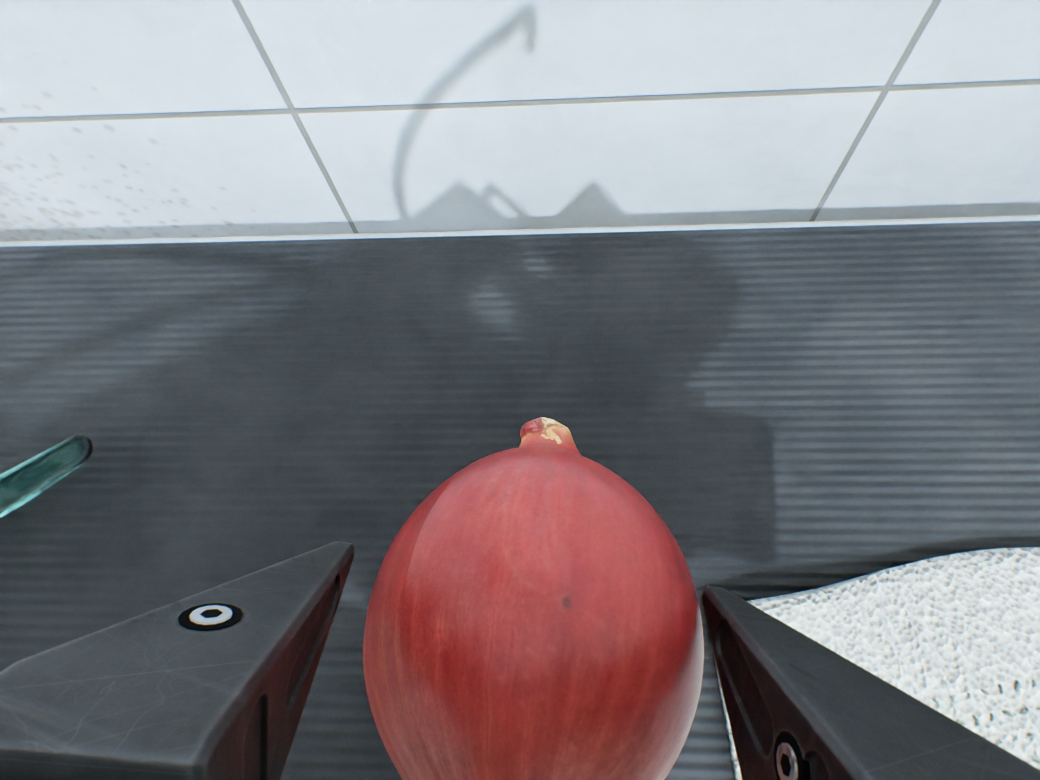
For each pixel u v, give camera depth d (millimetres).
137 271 261
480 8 267
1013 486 206
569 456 134
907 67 292
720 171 357
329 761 186
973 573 191
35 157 354
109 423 234
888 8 266
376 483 219
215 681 70
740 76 298
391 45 284
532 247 255
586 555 106
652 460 217
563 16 270
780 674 91
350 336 243
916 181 363
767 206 384
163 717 63
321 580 101
